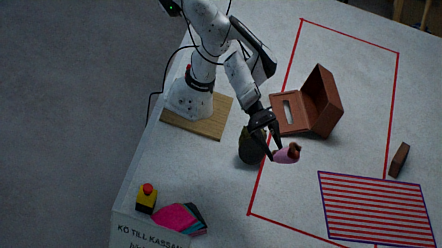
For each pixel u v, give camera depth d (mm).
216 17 3753
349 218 4003
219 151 4146
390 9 7011
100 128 5433
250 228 3852
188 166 4038
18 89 5529
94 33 6062
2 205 4857
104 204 5016
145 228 2813
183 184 3954
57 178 5079
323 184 4123
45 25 6021
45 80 5636
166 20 6322
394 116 4583
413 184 4244
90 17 6177
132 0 6410
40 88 5575
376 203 4104
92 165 5206
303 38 4897
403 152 4272
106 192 5082
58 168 5135
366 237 3942
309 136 4343
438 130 4577
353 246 3895
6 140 5204
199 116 4237
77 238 4807
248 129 3743
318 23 5027
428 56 5025
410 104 4681
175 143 4125
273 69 3842
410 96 4729
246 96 3716
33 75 5646
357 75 4762
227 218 3866
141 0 6431
